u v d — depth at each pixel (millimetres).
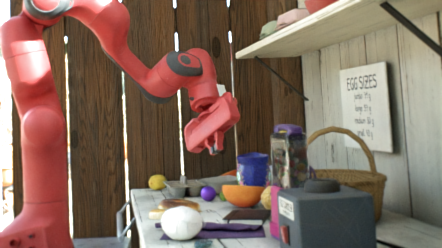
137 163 2266
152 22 2325
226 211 1600
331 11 1243
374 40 1630
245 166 1816
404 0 1109
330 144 1990
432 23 1335
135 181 2258
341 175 1531
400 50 1486
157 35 2322
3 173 7105
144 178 2263
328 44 1838
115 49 1730
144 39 2315
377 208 1322
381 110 1534
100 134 2263
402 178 1500
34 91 1623
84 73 2280
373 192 1307
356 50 1752
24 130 1530
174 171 2277
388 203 1581
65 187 1616
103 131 2265
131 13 2320
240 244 1200
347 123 1759
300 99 2252
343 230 1019
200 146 1726
